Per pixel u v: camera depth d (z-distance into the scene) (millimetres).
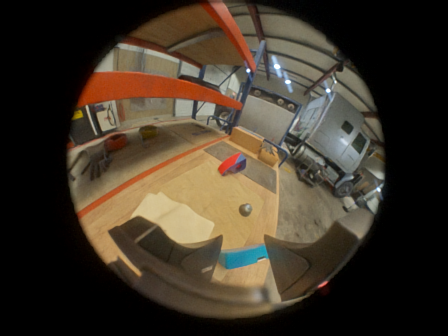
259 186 351
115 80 56
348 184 1652
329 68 1318
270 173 453
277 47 2008
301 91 4936
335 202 1846
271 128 1382
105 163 171
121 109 1515
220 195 267
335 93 1117
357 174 1510
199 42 245
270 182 389
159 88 145
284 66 3273
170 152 383
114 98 73
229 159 335
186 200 219
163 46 241
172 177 262
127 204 135
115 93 69
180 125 690
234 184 322
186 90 213
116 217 97
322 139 1948
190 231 146
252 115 1450
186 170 306
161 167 297
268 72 4863
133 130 425
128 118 1886
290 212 1232
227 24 107
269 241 65
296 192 1748
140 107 2077
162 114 3079
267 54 2864
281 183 1876
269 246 62
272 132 1403
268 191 340
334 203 1776
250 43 2394
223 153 473
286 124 1217
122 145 279
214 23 116
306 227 990
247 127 1601
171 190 225
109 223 77
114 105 1245
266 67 3931
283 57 2535
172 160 347
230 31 137
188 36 189
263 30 1318
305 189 1969
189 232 142
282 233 895
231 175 358
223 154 465
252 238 178
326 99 1359
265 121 1383
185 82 192
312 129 1999
